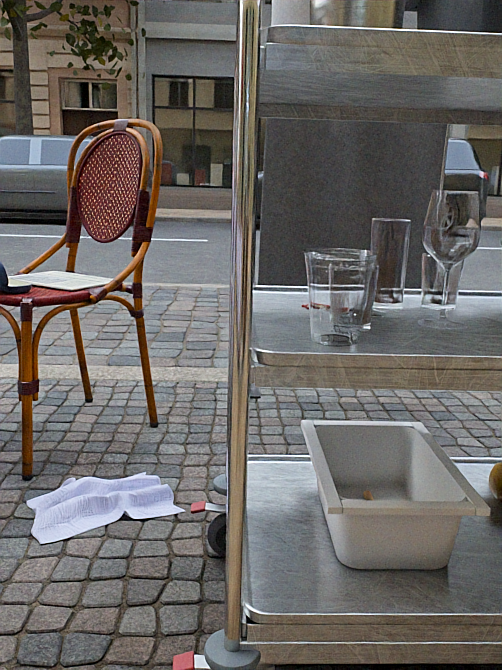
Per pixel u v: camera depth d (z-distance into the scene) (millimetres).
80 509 1423
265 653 826
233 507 771
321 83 889
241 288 707
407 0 992
